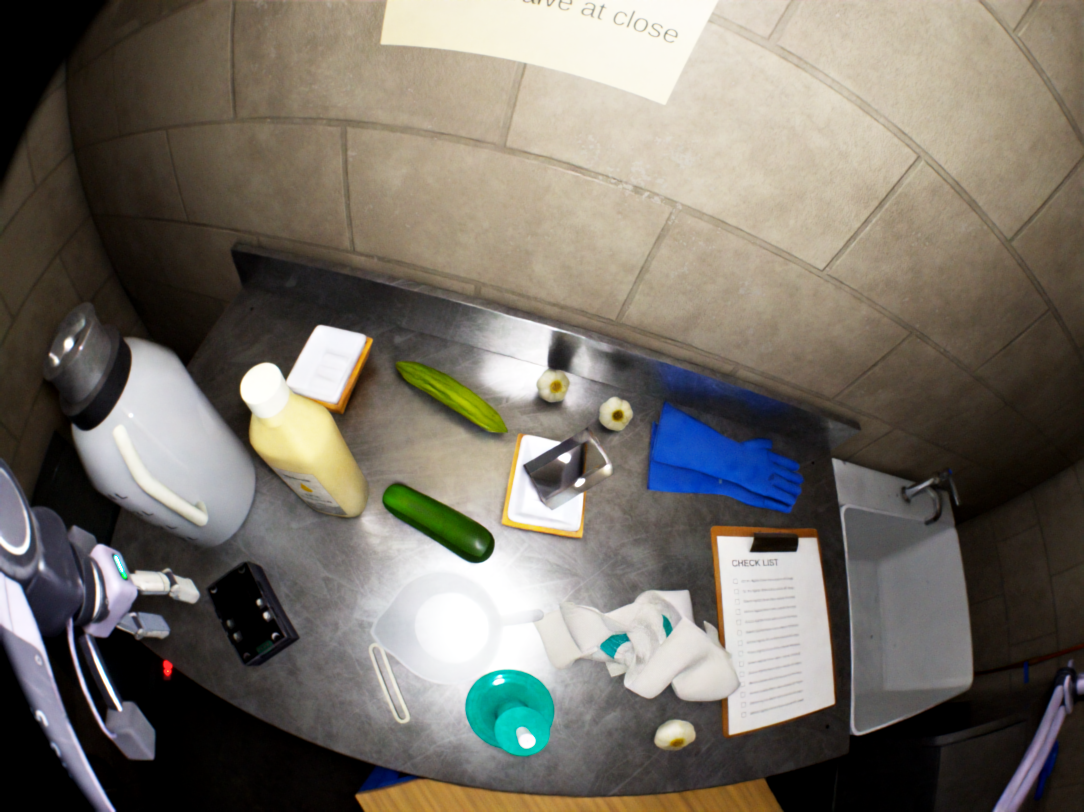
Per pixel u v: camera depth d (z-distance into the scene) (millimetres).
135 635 96
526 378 607
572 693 401
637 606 445
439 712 338
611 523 536
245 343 451
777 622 530
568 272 497
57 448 241
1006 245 343
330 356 478
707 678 414
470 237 456
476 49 262
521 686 379
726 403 668
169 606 238
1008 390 568
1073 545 705
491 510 488
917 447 770
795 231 411
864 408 673
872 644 951
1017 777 146
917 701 631
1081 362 455
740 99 297
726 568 552
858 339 536
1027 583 840
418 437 499
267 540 352
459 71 281
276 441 252
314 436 274
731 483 637
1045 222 291
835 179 348
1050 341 444
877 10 184
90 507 277
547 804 382
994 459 791
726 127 324
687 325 557
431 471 484
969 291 420
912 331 504
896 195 343
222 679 236
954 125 252
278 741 643
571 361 614
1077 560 670
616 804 407
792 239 421
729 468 635
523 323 552
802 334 545
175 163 273
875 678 891
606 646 414
